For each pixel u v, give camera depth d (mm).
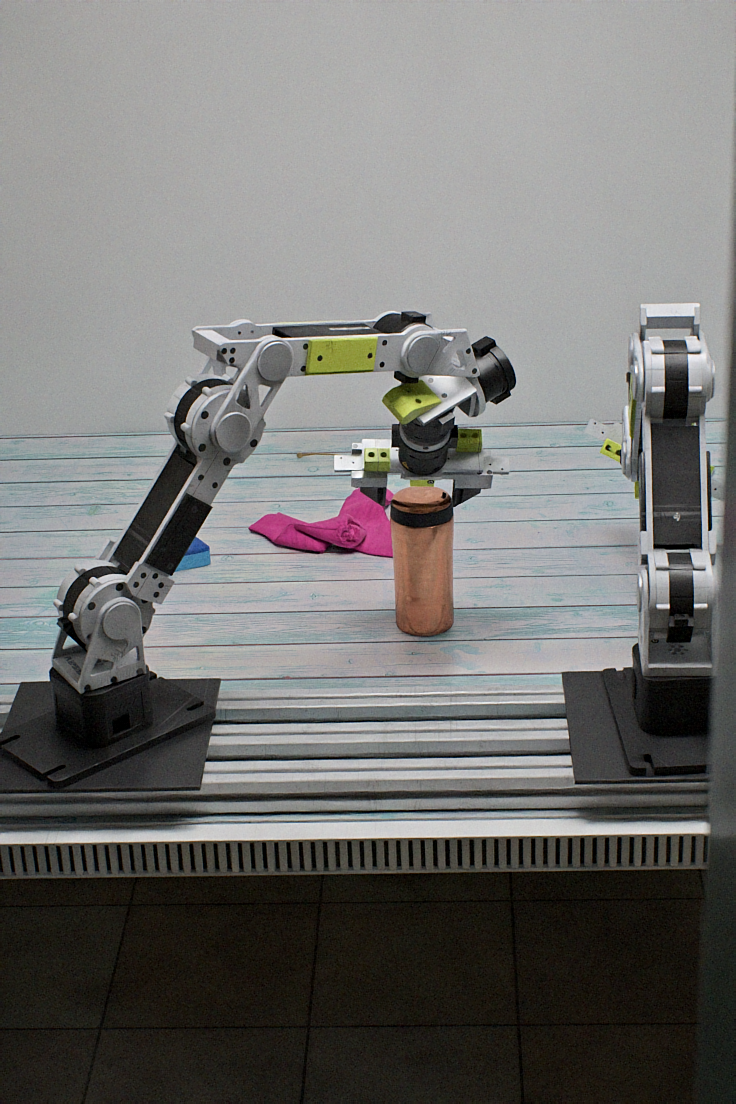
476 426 3017
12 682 2349
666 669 2051
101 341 2986
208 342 2037
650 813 2046
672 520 2076
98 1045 2833
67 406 3033
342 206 2886
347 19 2771
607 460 2880
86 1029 2866
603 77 2795
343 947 3018
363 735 2130
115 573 2071
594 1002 2877
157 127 2844
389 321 2167
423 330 2145
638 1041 2796
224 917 3098
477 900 3113
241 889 3164
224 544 2672
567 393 3000
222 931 3066
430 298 2942
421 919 3074
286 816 2067
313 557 2625
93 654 2058
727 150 2834
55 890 3181
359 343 2100
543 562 2585
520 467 2869
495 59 2788
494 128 2830
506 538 2655
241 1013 2885
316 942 3031
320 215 2893
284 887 3164
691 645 2091
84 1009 2907
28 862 2057
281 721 2208
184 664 2372
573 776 2042
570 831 2027
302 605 2500
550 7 2756
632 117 2818
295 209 2890
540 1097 2700
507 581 2539
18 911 3133
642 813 2046
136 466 2927
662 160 2843
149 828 2062
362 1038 2825
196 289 2947
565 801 2055
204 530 2715
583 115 2819
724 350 2963
